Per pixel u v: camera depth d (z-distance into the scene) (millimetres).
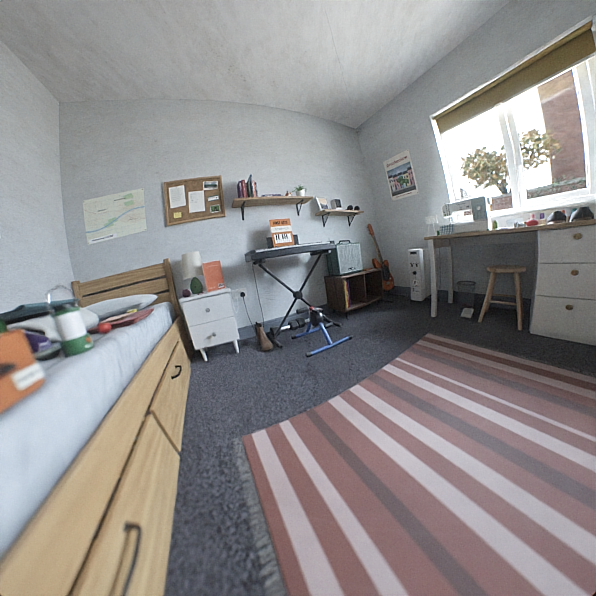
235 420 722
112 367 394
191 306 1227
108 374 364
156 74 867
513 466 257
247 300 1754
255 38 804
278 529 278
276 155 1722
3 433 103
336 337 1490
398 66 1068
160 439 424
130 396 393
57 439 165
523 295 998
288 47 910
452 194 1470
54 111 690
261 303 1817
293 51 949
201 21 618
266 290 1829
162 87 995
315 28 772
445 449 386
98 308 820
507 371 564
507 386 495
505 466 267
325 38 850
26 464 111
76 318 342
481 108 894
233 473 449
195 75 993
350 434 566
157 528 223
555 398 352
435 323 1302
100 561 106
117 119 970
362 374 943
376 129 1888
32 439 131
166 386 651
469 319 1155
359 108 1720
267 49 906
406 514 260
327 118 1928
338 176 2091
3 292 464
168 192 1309
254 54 932
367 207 2338
